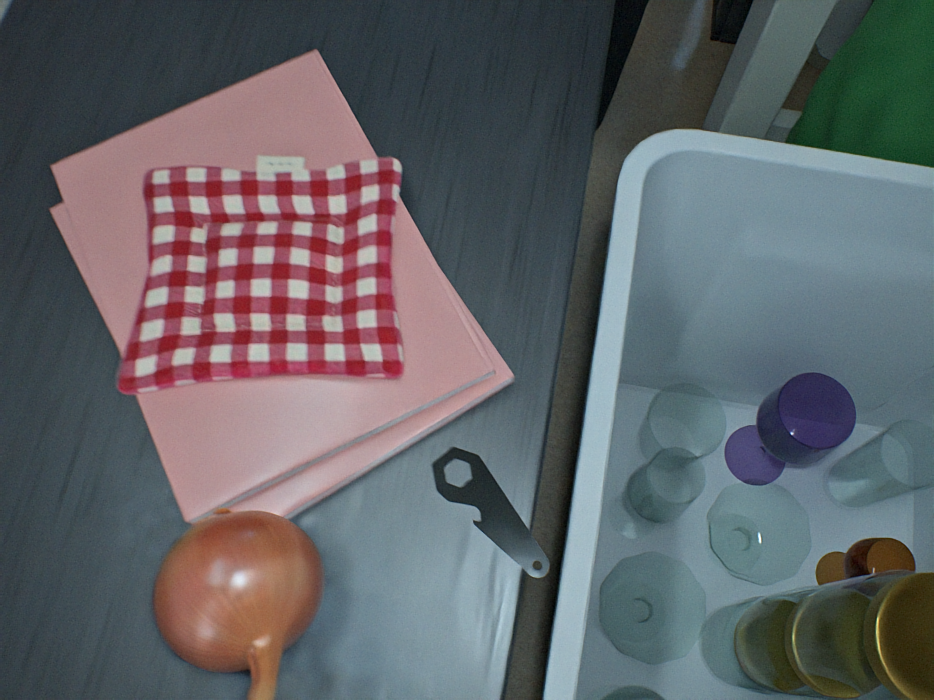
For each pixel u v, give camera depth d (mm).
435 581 404
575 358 918
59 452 430
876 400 801
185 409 417
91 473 426
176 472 406
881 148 567
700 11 1081
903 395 789
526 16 522
